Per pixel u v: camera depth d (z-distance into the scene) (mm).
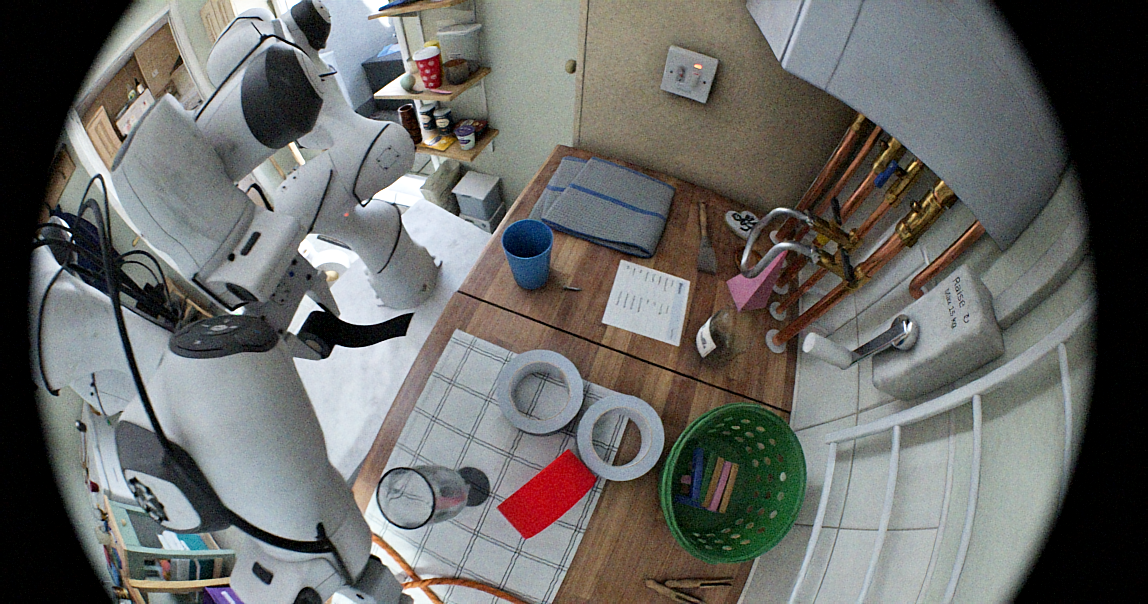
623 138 654
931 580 75
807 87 374
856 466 264
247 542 112
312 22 275
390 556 341
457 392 466
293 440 124
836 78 123
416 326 674
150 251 868
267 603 82
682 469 421
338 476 169
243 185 2100
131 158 50
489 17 803
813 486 327
